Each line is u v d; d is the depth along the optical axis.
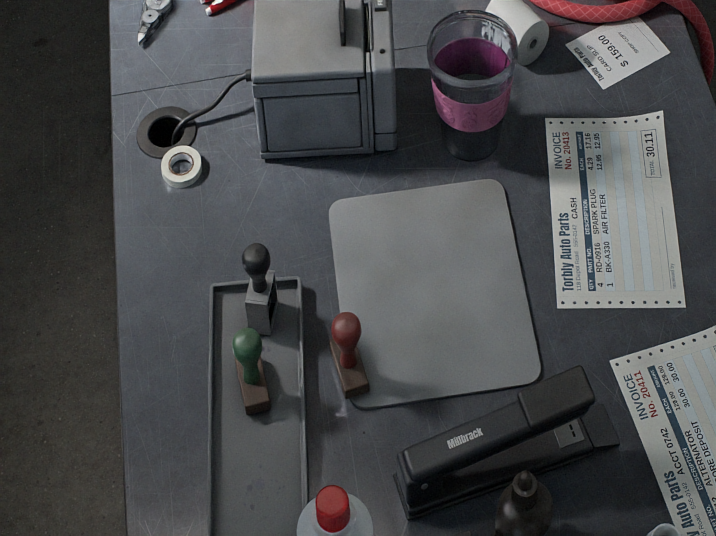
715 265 1.525
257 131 1.615
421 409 1.443
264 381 1.446
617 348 1.472
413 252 1.553
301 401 1.440
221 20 1.781
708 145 1.623
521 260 1.543
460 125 1.577
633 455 1.399
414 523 1.370
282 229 1.585
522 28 1.670
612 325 1.488
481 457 1.350
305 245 1.570
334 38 1.582
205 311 1.526
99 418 2.682
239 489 1.397
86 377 2.737
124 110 1.702
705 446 1.397
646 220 1.562
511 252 1.546
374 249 1.558
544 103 1.672
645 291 1.509
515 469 1.385
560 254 1.542
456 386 1.453
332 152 1.634
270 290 1.476
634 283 1.516
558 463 1.394
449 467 1.345
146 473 1.417
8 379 2.743
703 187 1.588
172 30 1.776
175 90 1.716
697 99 1.664
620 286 1.515
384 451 1.418
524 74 1.700
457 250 1.551
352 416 1.443
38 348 2.781
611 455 1.400
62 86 3.188
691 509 1.358
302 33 1.589
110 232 2.939
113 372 2.740
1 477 2.618
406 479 1.345
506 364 1.464
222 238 1.582
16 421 2.687
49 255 2.913
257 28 1.598
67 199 2.996
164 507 1.394
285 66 1.561
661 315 1.492
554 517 1.365
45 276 2.882
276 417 1.442
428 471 1.342
